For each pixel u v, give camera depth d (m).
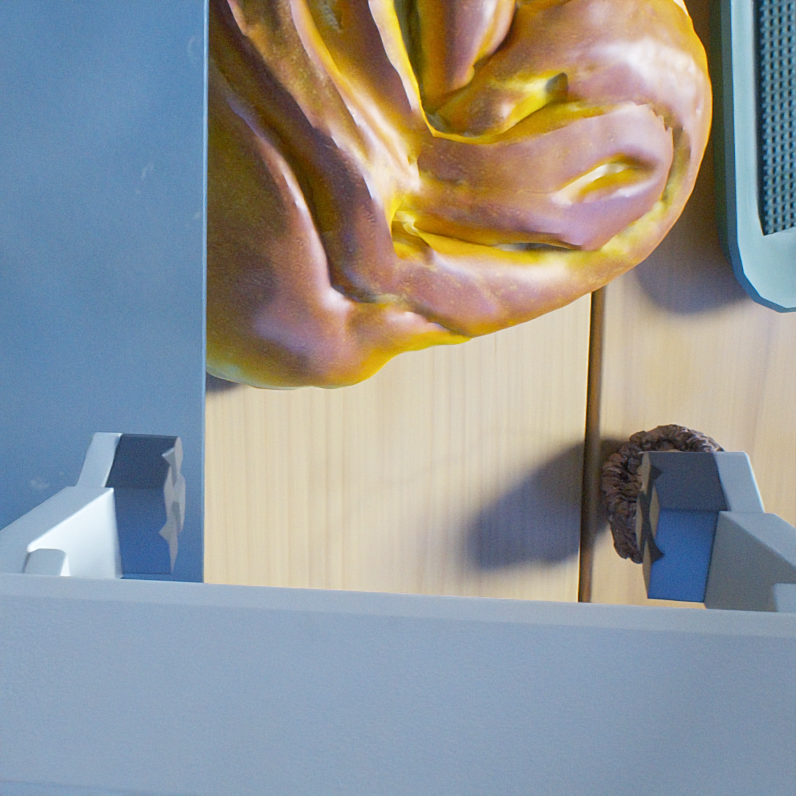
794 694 0.169
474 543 0.432
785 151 0.421
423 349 0.371
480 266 0.352
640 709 0.170
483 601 0.188
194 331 0.287
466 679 0.176
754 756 0.162
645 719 0.168
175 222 0.279
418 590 0.430
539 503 0.435
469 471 0.424
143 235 0.278
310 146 0.330
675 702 0.170
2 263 0.271
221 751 0.171
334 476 0.409
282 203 0.333
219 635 0.187
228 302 0.344
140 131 0.272
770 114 0.416
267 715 0.175
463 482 0.424
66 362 0.280
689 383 0.441
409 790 0.163
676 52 0.352
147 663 0.184
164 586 0.197
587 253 0.366
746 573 0.209
